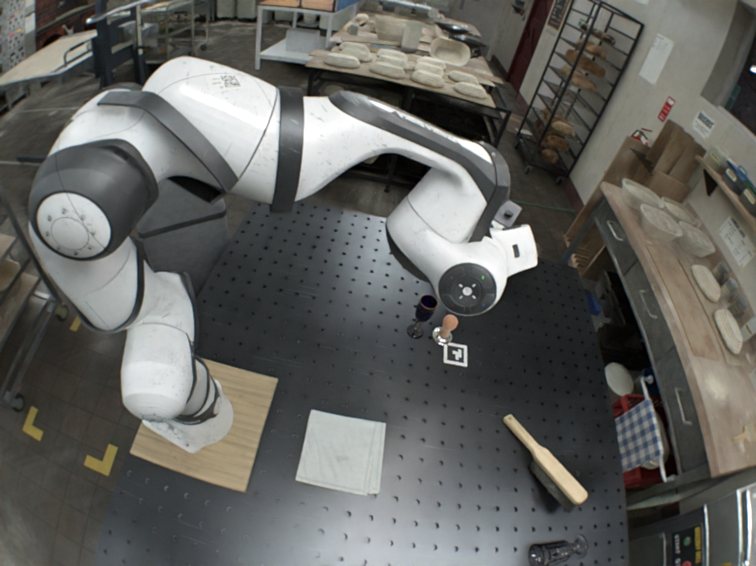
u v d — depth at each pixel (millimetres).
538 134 3539
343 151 326
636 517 1433
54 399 1276
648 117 2184
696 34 1523
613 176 2267
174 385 455
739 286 1314
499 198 420
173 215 1277
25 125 2684
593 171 2937
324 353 955
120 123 244
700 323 1174
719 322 1166
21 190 2058
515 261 534
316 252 1183
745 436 831
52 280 1667
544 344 1116
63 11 3143
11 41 2206
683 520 829
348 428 832
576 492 710
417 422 878
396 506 735
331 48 2406
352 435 823
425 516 729
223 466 706
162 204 1215
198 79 246
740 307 1225
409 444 837
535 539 716
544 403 974
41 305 1549
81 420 1268
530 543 709
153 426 711
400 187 2836
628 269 1538
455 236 451
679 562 741
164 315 490
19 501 891
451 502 759
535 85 4470
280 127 288
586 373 1070
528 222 2896
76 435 1217
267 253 1140
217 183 308
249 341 931
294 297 1052
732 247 1402
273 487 711
